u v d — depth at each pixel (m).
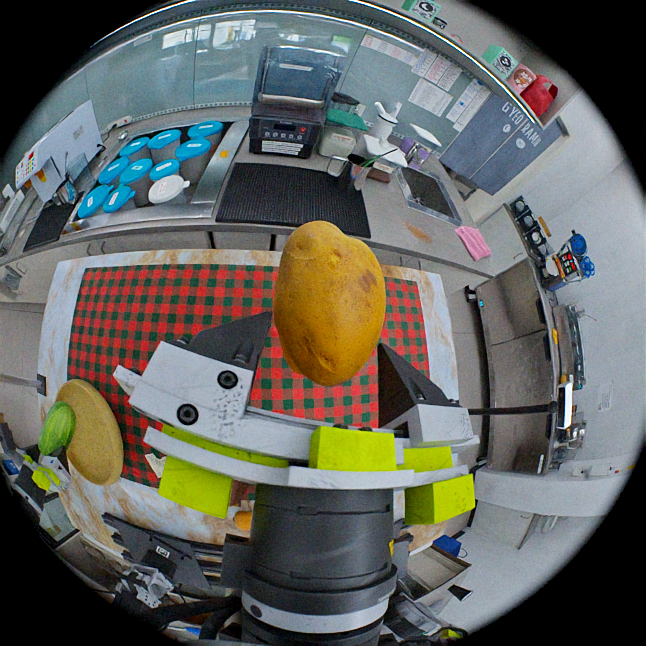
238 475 0.054
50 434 0.108
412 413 0.097
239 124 0.651
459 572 0.301
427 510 0.056
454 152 1.016
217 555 0.240
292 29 0.290
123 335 0.370
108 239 0.466
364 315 0.125
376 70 0.530
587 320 0.866
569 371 0.819
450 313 1.811
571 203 0.821
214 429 0.061
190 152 0.538
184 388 0.068
